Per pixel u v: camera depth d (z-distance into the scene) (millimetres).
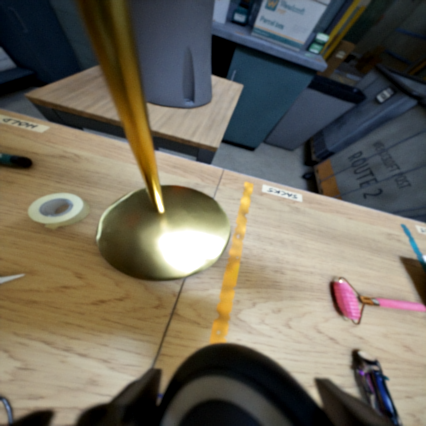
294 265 221
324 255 240
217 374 65
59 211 195
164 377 137
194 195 239
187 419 59
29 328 137
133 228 193
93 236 187
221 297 180
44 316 142
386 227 305
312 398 59
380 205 869
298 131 1619
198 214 223
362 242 271
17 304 143
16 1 1071
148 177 115
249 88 1106
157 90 303
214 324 165
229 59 1323
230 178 289
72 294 155
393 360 182
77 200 188
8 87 1476
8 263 157
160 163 273
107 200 216
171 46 251
